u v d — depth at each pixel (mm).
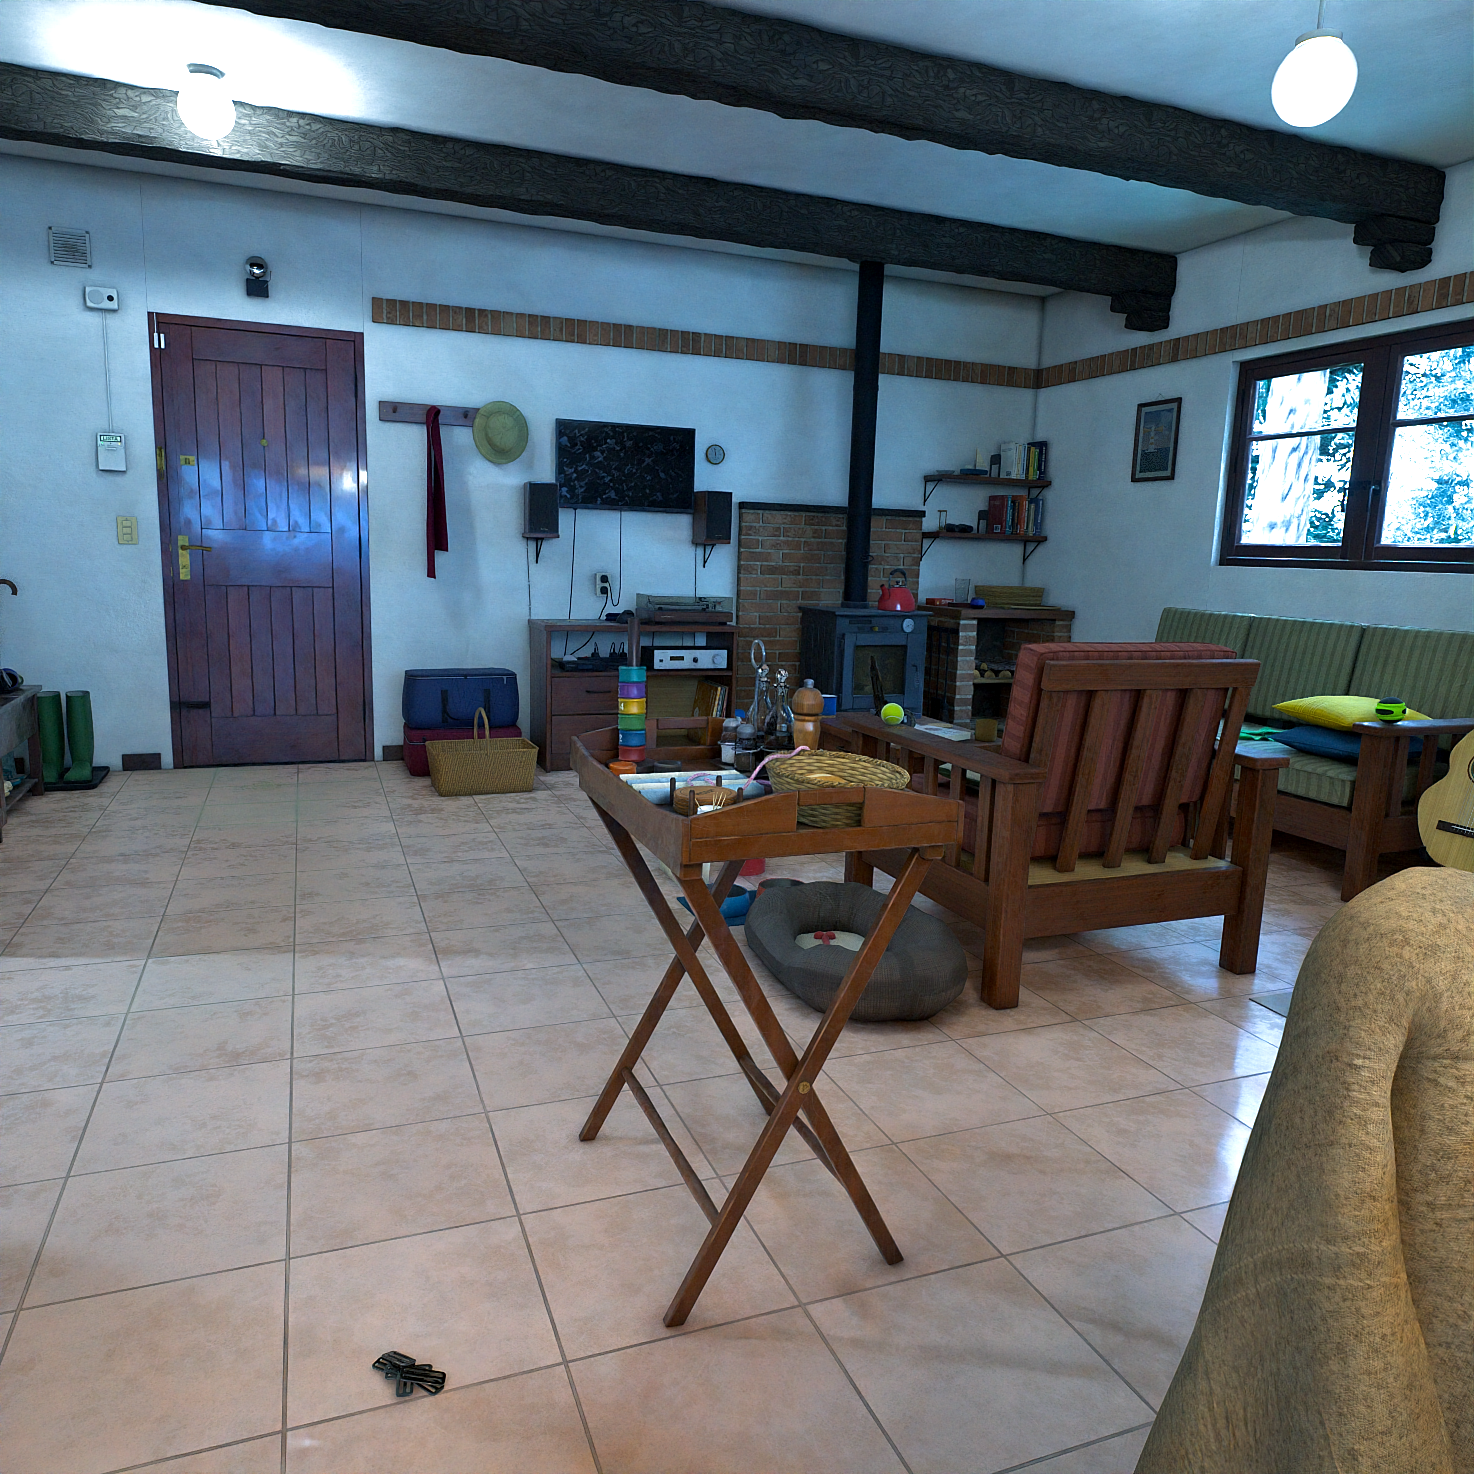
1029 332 6440
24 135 3743
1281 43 3226
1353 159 4007
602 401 5604
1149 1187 1962
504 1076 2293
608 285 5517
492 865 3787
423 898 3414
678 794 1599
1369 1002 448
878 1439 1384
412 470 5328
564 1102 2194
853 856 3389
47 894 3338
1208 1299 516
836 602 6228
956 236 4998
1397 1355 436
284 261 4977
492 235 5279
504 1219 1808
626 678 1907
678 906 3417
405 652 5461
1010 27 3182
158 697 5093
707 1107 2193
